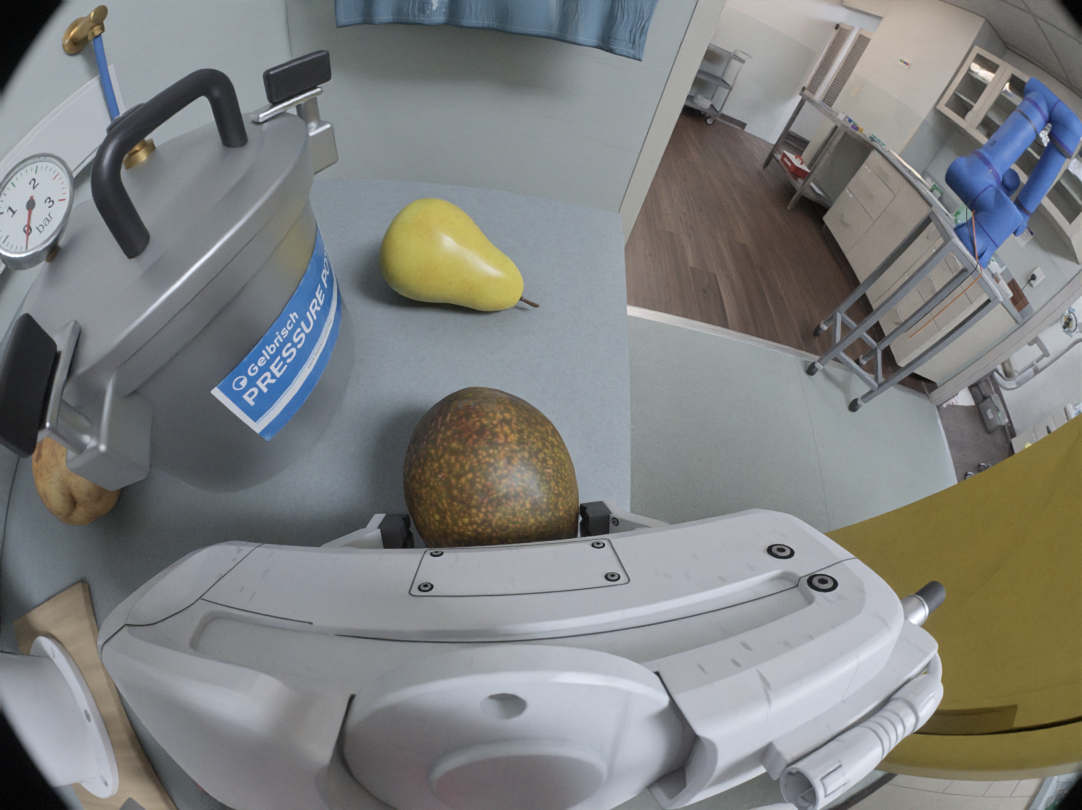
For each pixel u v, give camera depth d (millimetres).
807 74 2464
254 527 152
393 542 128
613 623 71
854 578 68
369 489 178
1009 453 1868
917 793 395
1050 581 165
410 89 467
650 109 495
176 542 132
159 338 67
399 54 405
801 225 2313
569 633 68
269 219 91
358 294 232
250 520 153
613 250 299
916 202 1379
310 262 135
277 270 111
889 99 1532
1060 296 703
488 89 478
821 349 1642
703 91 2988
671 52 399
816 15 1815
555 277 271
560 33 346
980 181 607
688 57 400
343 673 51
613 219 322
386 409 200
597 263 287
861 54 1676
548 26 339
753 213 2168
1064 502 194
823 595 65
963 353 1400
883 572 569
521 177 637
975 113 840
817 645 51
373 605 70
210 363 95
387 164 600
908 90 1317
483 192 308
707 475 1186
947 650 293
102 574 99
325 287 155
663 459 1183
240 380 111
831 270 2096
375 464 185
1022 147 393
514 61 434
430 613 70
